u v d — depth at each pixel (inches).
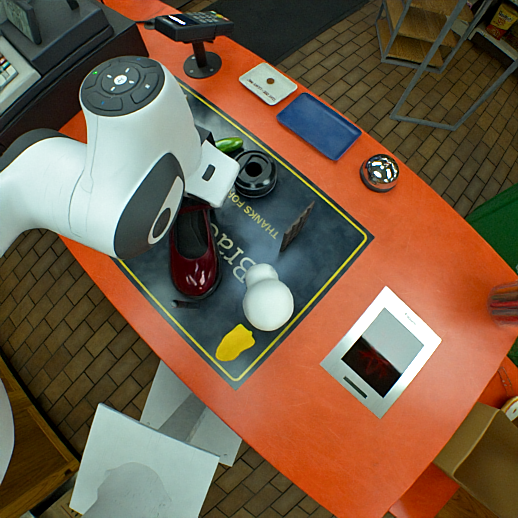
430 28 60.27
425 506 26.86
